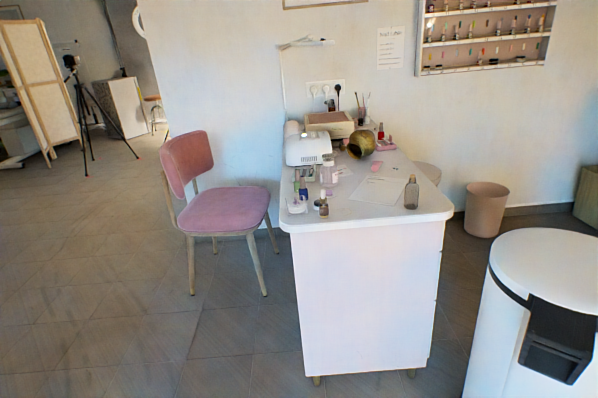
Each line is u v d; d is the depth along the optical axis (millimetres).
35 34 4252
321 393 1316
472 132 2097
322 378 1373
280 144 2100
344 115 1736
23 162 4347
